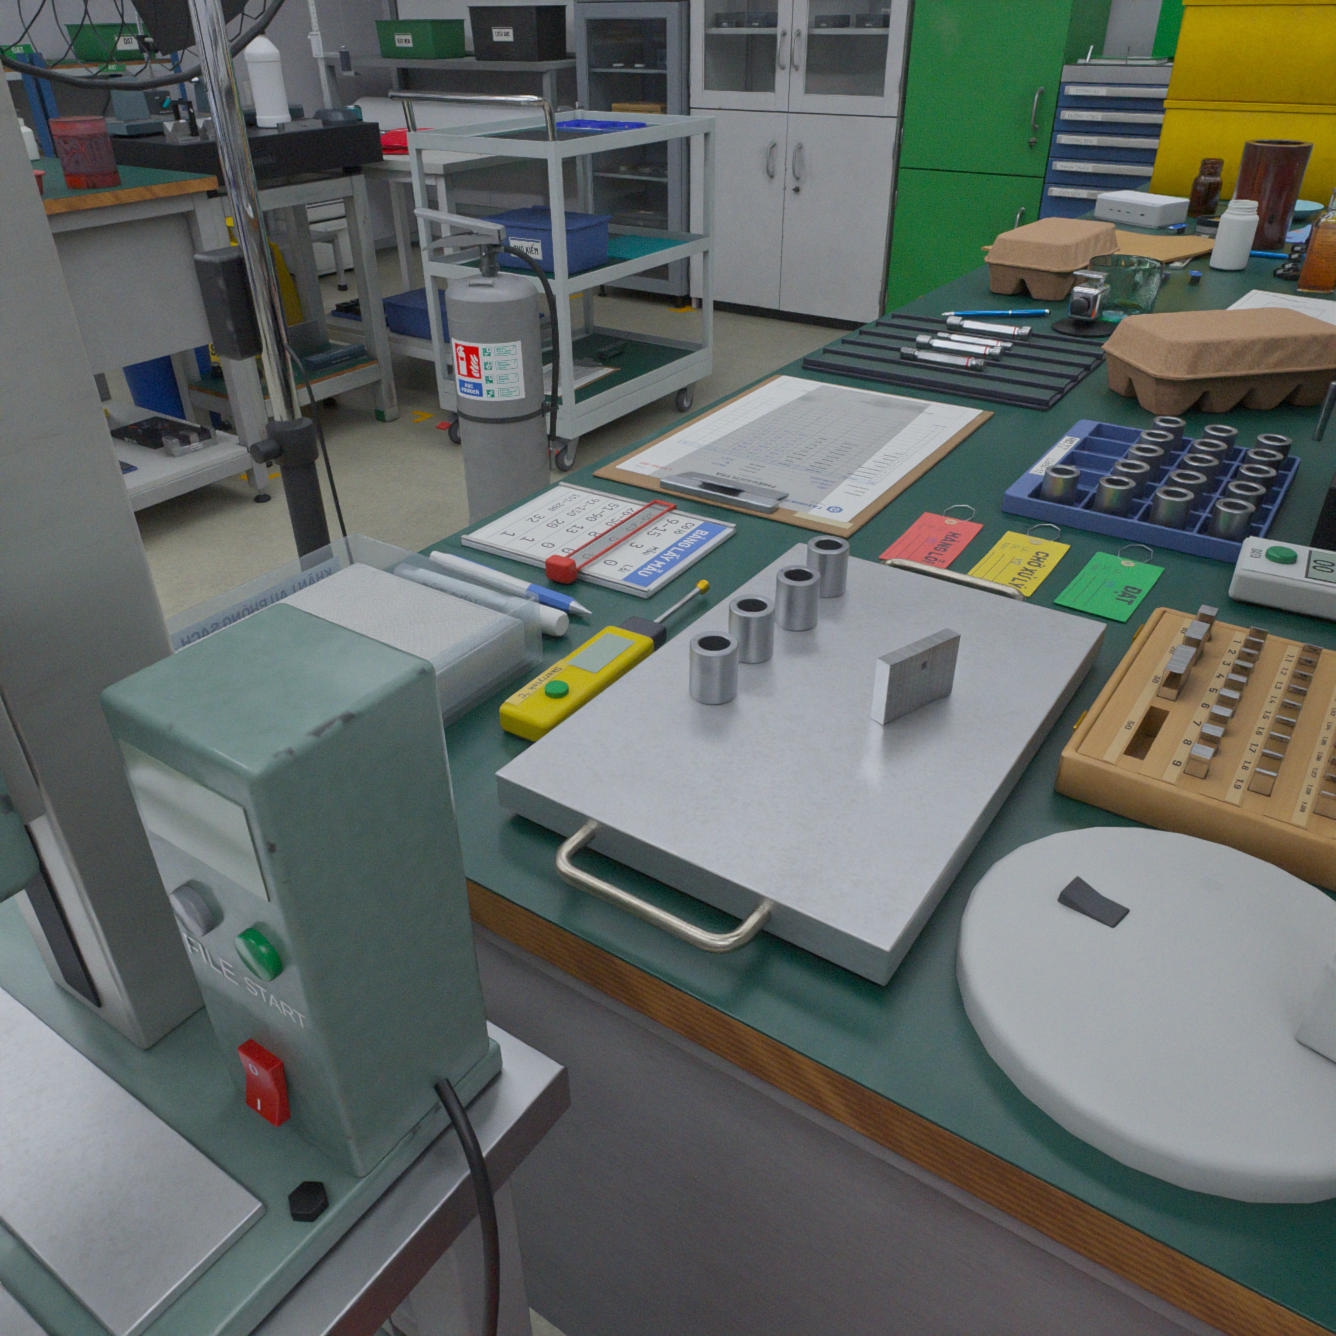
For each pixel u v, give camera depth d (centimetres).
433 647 59.3
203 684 32.1
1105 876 44.8
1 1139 39.1
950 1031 40.5
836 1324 59.0
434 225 583.1
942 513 81.1
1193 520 77.4
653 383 320.6
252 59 280.5
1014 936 42.2
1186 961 40.4
